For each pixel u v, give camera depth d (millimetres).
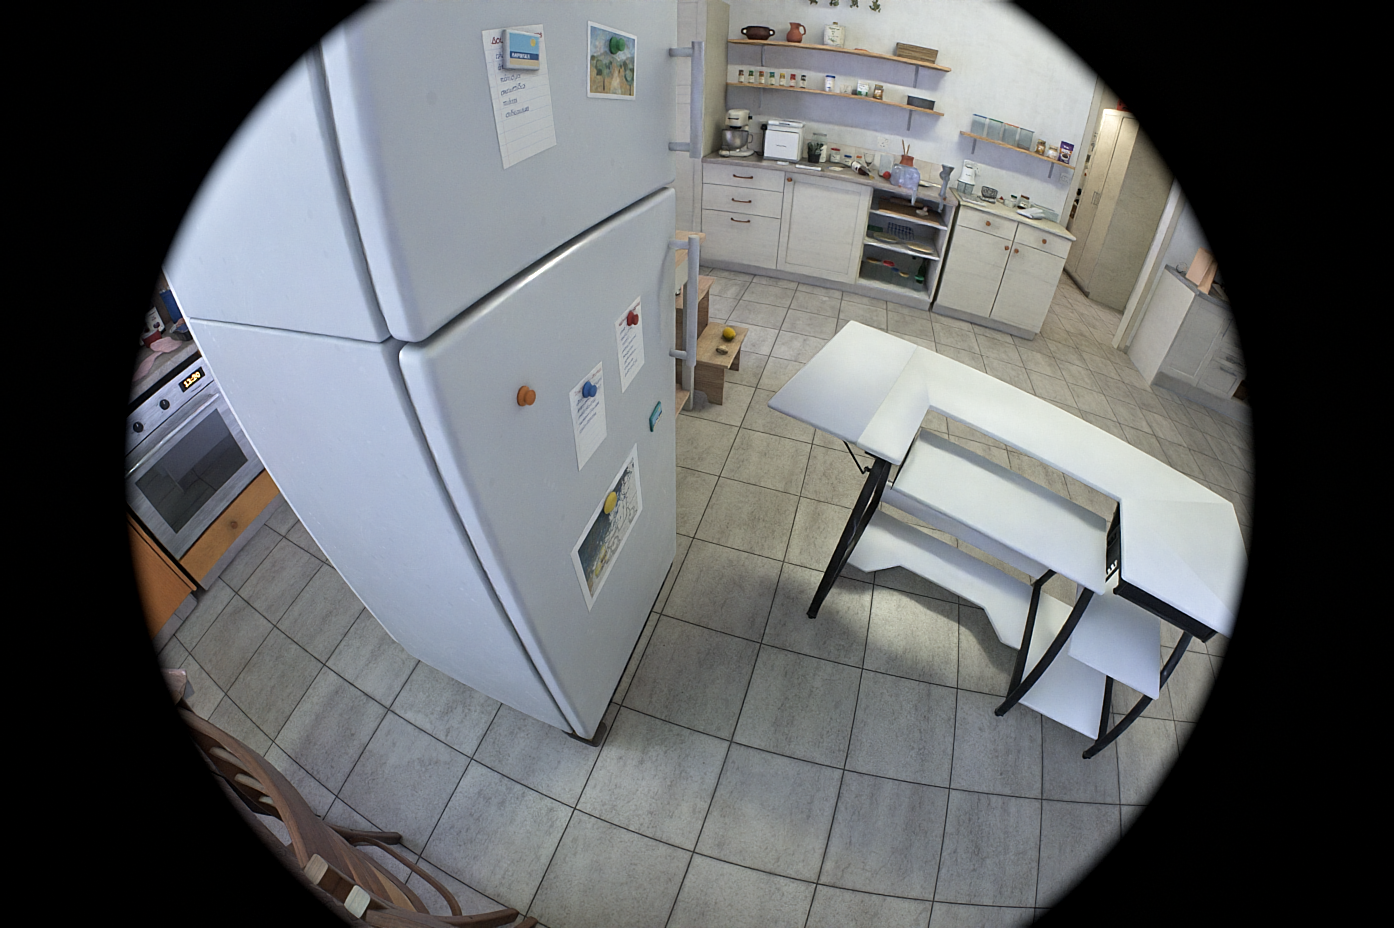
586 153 569
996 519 1036
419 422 509
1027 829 1035
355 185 309
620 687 1438
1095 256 3927
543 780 1211
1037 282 2884
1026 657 1368
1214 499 973
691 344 1078
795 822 1139
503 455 590
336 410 541
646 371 1005
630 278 815
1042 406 1248
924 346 3007
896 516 1954
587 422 798
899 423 1156
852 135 3152
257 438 731
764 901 980
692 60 676
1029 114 2522
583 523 879
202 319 548
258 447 759
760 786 1220
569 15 422
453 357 459
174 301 1355
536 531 716
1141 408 2679
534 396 601
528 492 670
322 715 1252
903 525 1799
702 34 2520
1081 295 4245
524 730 1316
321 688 1319
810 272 3488
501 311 513
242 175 328
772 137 3023
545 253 564
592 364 766
